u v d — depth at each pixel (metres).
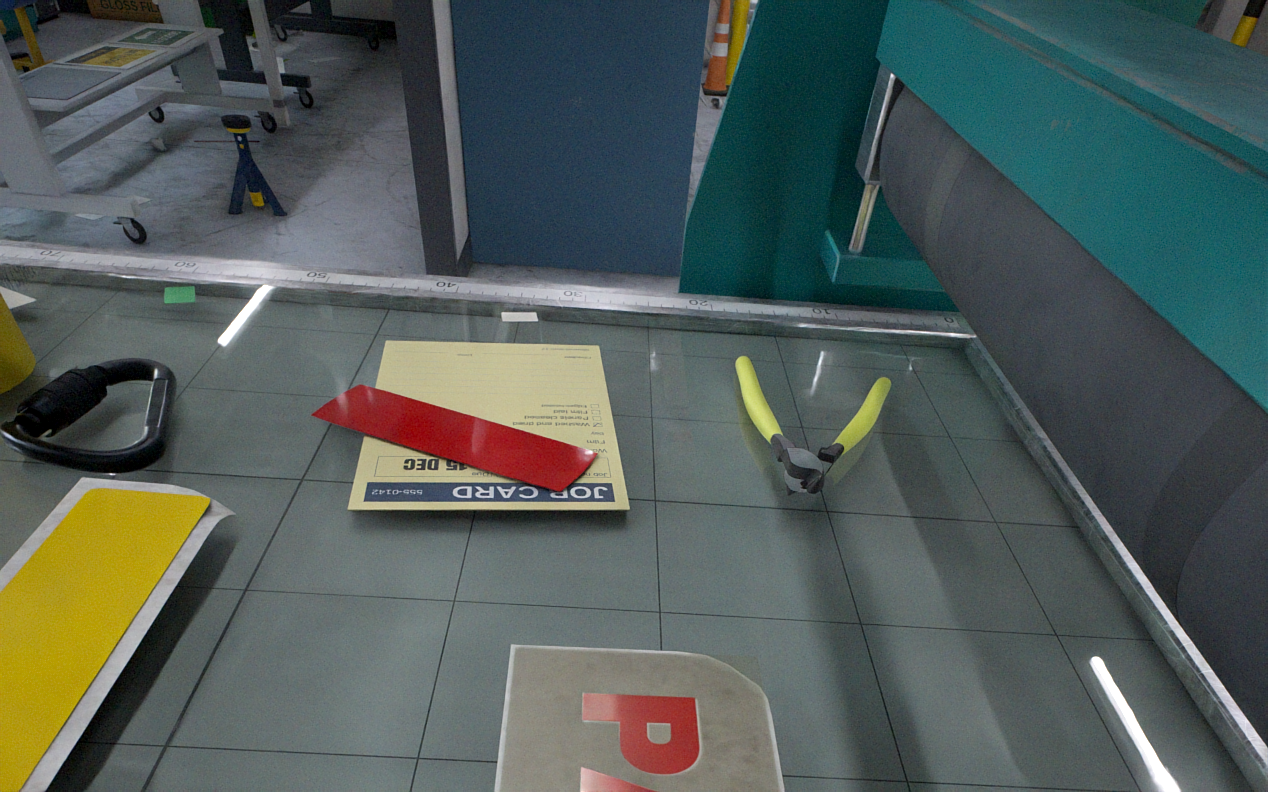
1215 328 0.206
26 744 0.273
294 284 0.574
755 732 0.294
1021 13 0.334
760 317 0.587
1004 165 0.321
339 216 3.347
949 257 0.398
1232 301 0.201
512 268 3.078
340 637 0.346
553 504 0.404
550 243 3.042
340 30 5.575
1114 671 0.361
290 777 0.294
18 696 0.287
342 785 0.293
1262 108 0.224
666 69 2.634
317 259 3.014
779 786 0.279
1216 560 0.215
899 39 0.449
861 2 0.521
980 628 0.376
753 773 0.282
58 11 5.713
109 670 0.298
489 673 0.336
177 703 0.315
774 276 0.649
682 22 2.544
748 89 0.556
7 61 2.588
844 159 0.587
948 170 0.401
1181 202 0.221
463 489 0.408
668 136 2.774
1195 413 0.227
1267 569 0.198
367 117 4.442
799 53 0.541
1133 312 0.259
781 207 0.611
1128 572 0.399
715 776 0.280
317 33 5.933
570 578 0.383
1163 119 0.231
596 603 0.371
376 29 5.570
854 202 0.608
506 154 2.824
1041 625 0.381
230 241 3.077
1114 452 0.261
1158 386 0.242
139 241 2.983
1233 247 0.202
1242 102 0.228
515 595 0.372
